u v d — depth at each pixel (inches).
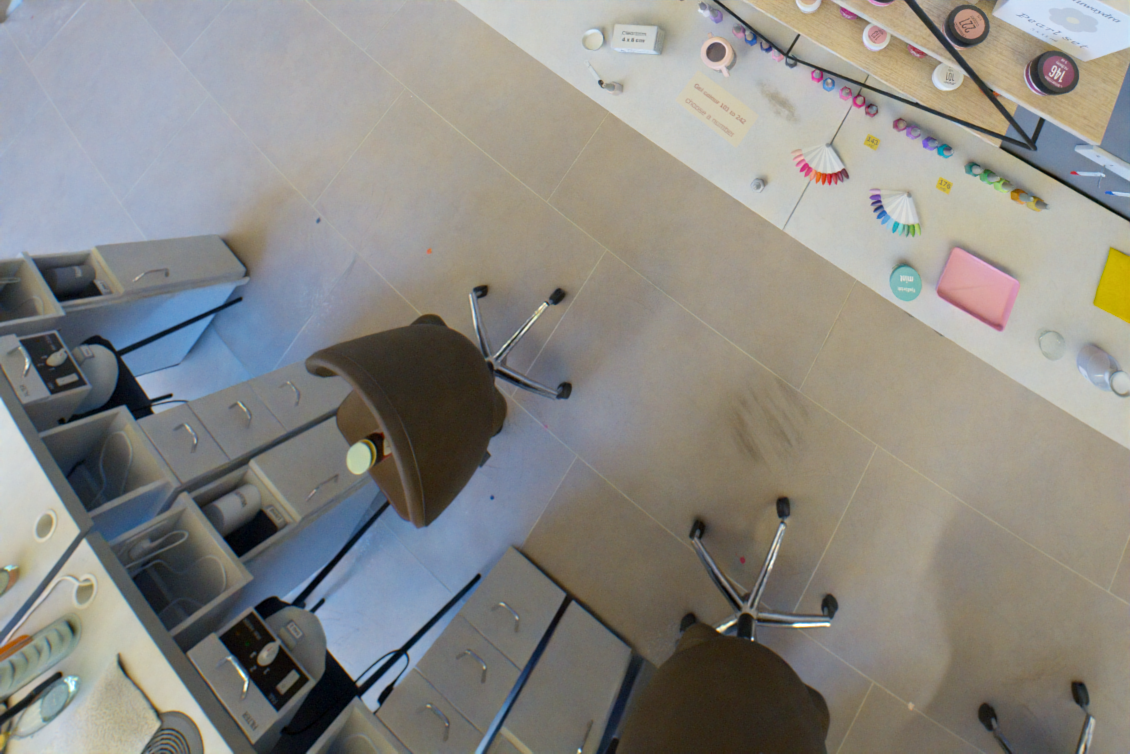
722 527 54.95
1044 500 55.06
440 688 36.90
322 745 29.45
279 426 49.39
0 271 43.46
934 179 42.20
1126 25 12.38
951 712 47.46
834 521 54.99
